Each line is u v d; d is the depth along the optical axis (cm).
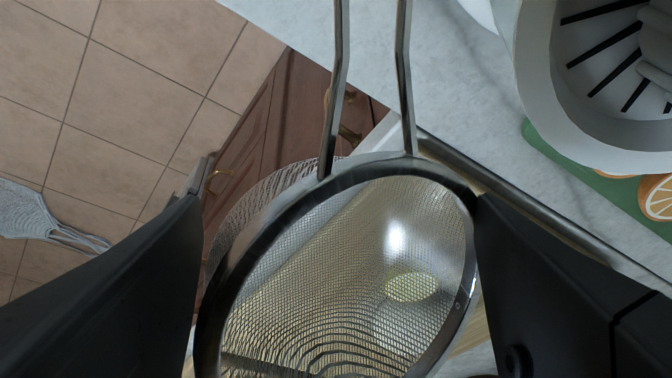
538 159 37.9
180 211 8.4
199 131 143.5
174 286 8.0
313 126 66.0
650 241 47.1
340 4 6.2
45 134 142.0
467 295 10.7
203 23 118.1
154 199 165.1
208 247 92.8
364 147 38.1
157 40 120.9
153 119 139.5
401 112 7.7
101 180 157.2
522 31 12.6
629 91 15.9
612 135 16.2
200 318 7.0
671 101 13.8
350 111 55.3
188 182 141.5
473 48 30.3
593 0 13.5
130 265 6.4
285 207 6.8
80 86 130.1
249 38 121.6
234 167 104.5
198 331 7.0
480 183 38.9
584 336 5.6
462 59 30.9
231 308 6.9
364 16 28.4
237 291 6.9
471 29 29.3
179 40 121.2
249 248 6.7
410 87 7.4
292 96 85.2
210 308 6.8
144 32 119.2
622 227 45.1
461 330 10.9
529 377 7.0
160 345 7.4
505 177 39.3
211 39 121.4
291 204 6.9
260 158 85.8
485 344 63.3
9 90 130.0
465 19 28.8
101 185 159.0
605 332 5.2
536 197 41.4
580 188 40.7
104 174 155.3
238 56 125.3
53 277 198.4
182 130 143.0
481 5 21.7
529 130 34.5
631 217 44.0
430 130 35.2
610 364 5.1
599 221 44.3
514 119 34.8
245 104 136.8
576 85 15.6
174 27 118.5
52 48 121.3
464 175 37.6
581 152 16.0
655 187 34.7
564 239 44.4
